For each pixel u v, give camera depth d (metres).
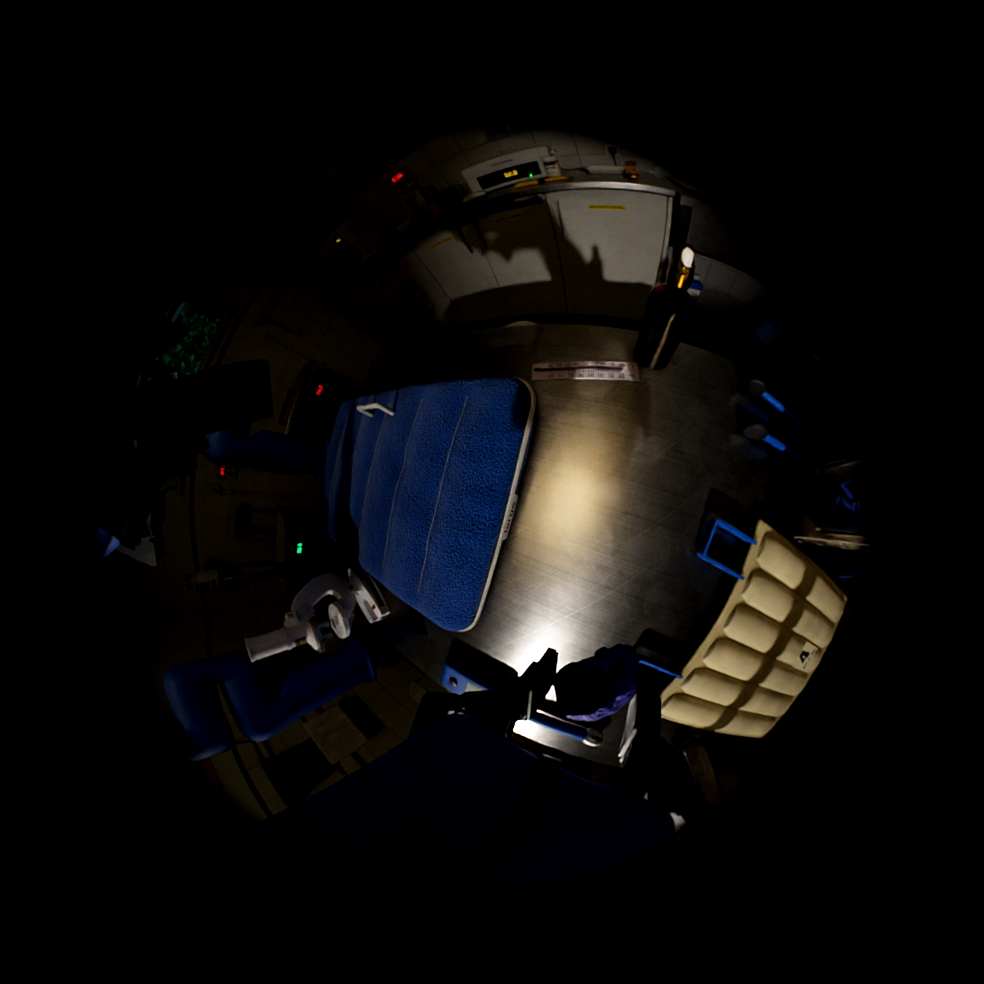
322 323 0.982
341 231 0.380
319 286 0.764
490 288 0.797
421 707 0.072
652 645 0.140
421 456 0.215
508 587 0.215
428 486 0.210
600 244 0.345
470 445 0.187
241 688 0.110
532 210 0.278
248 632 0.812
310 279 0.665
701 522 0.129
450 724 0.054
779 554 0.066
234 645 0.637
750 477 0.099
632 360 0.158
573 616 0.182
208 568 0.643
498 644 0.217
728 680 0.075
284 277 0.490
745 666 0.066
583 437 0.185
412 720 0.880
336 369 1.296
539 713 0.176
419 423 0.224
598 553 0.176
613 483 0.172
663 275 0.476
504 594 0.217
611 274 0.473
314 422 0.968
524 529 0.211
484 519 0.182
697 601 0.124
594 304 0.694
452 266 0.664
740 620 0.083
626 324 0.759
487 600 0.226
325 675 0.249
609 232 0.269
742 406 0.097
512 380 0.173
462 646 0.239
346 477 0.306
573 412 0.190
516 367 0.221
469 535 0.183
